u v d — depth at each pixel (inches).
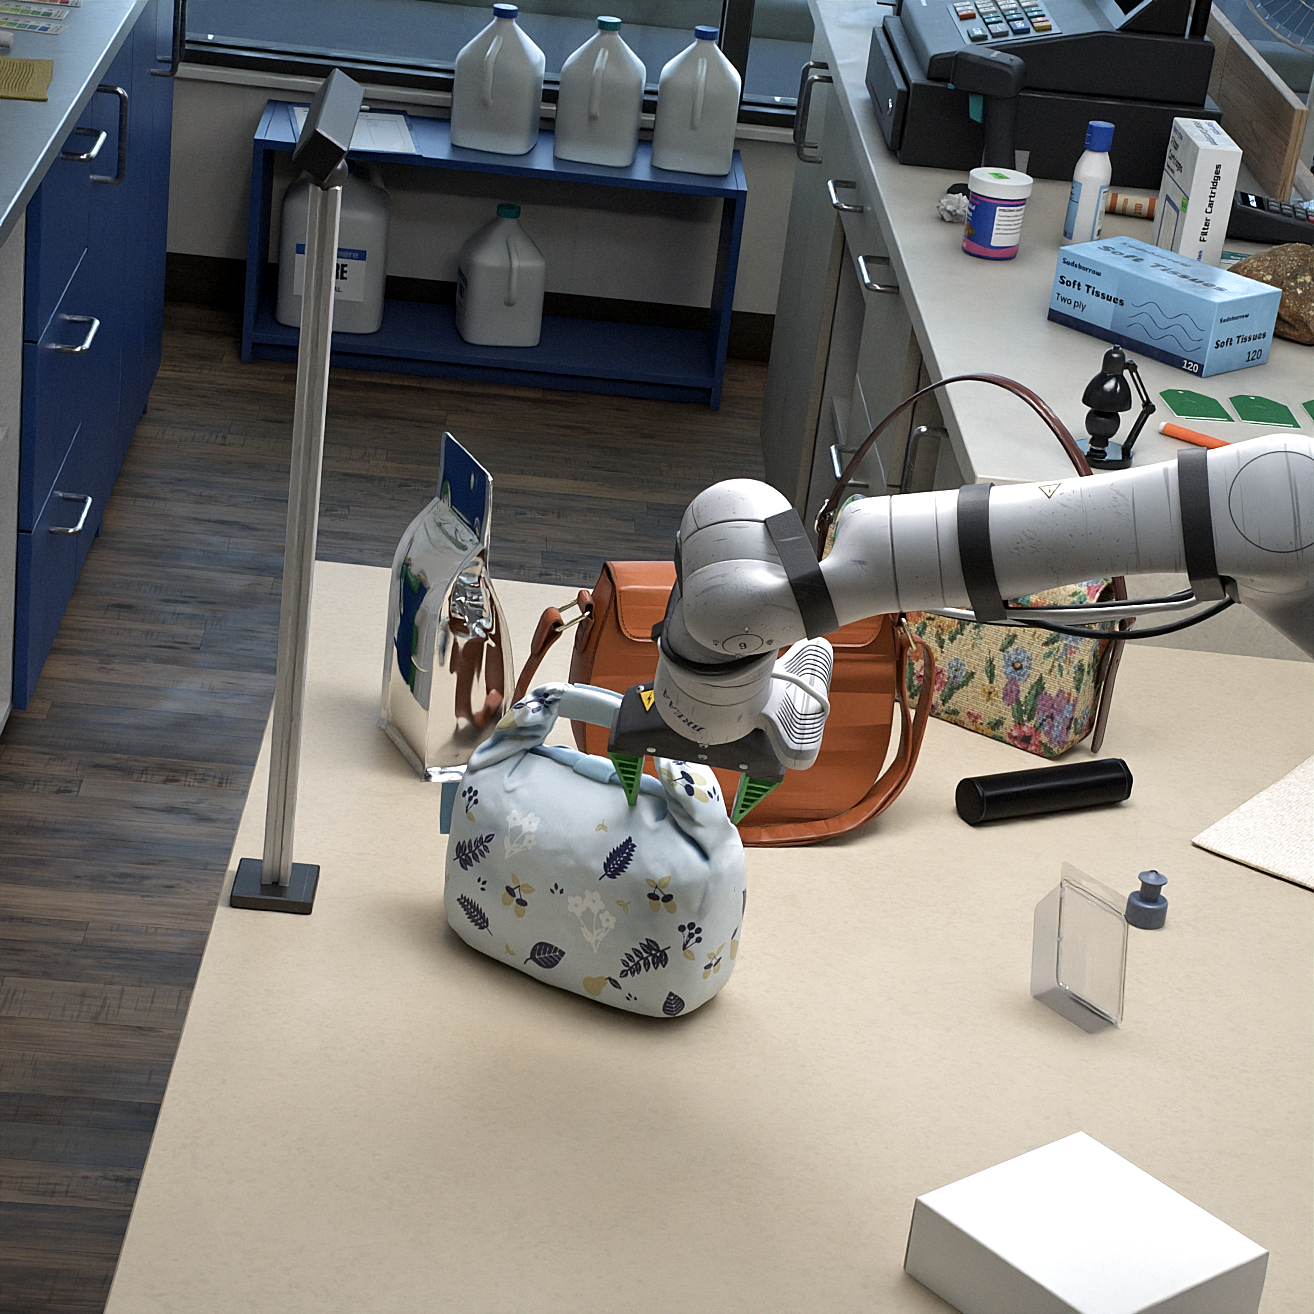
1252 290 133.05
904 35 168.78
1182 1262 74.76
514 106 224.50
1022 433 122.79
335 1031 84.23
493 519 205.71
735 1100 83.25
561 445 220.52
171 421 215.97
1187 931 95.27
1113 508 70.17
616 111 224.50
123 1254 73.94
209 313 238.92
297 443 84.89
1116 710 110.30
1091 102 159.27
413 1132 80.08
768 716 77.94
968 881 96.69
